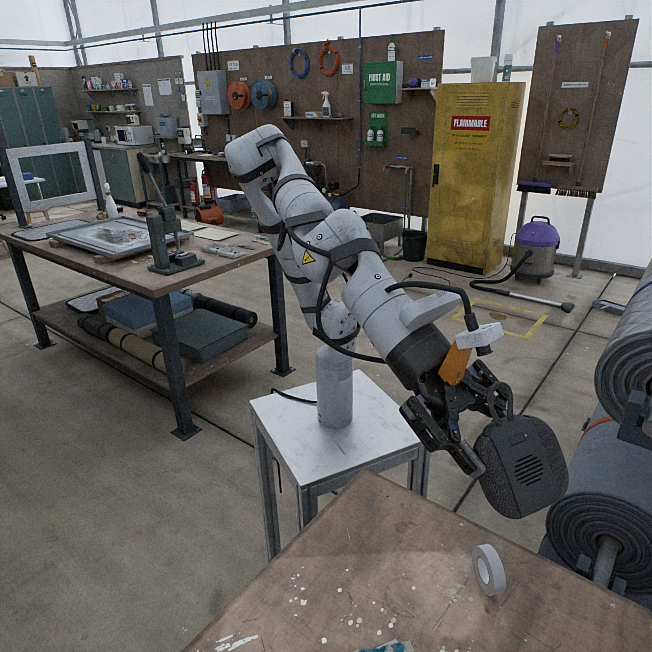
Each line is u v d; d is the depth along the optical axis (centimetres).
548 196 467.1
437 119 425.4
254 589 77.3
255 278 462.2
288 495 213.9
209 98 631.8
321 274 62.1
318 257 61.2
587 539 104.9
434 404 53.1
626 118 406.2
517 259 429.8
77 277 476.9
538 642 68.7
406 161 507.6
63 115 839.4
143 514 205.8
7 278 479.4
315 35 559.0
